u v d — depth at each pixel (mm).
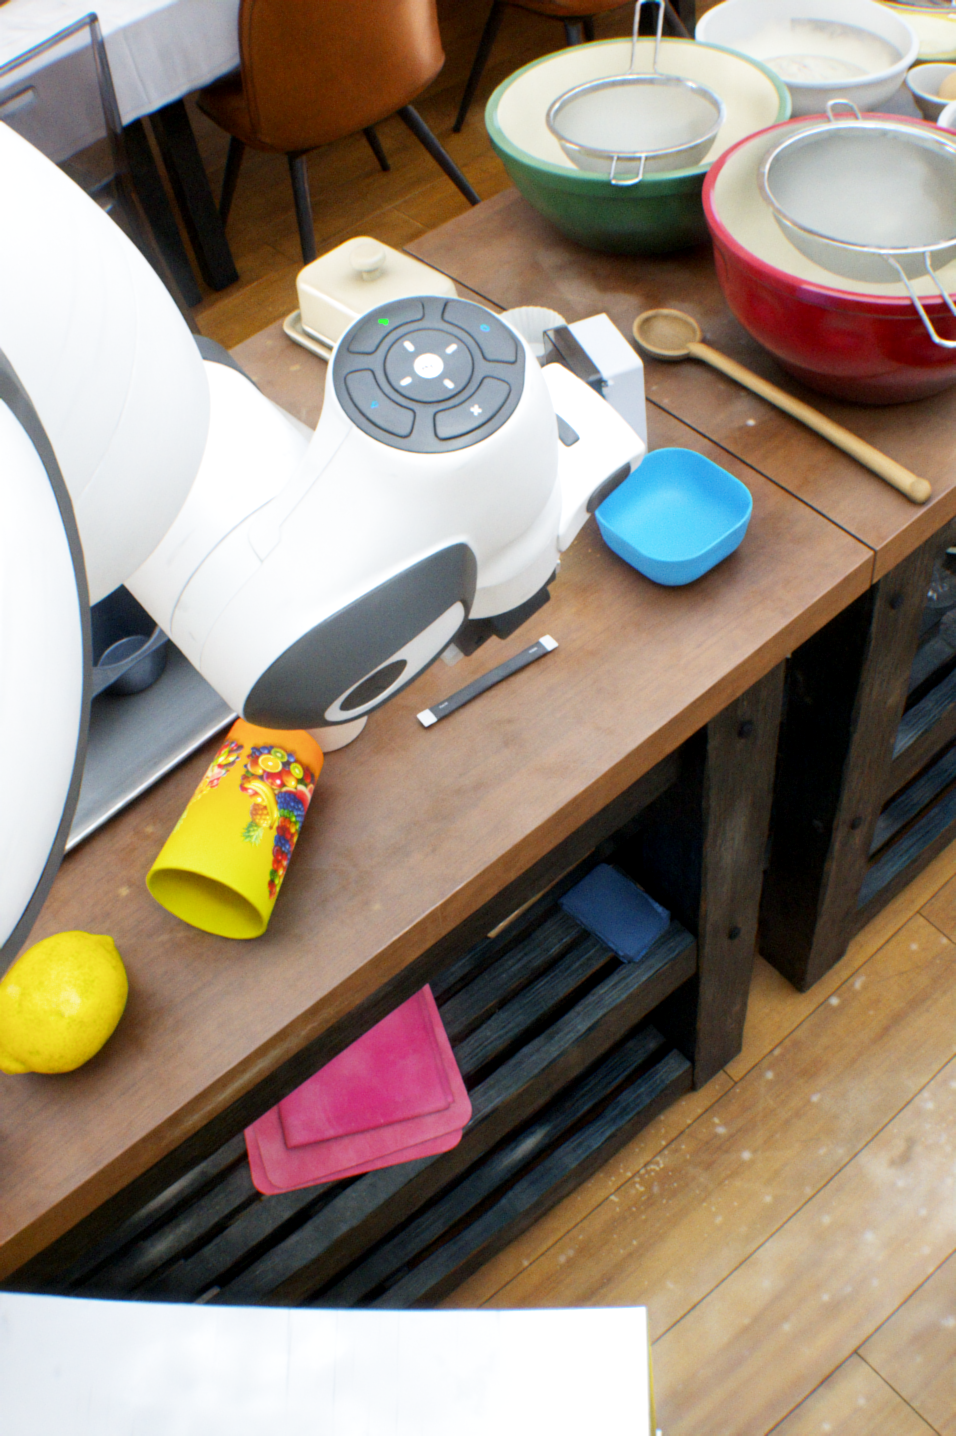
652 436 1031
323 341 1137
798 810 1428
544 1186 1555
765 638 905
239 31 2127
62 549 143
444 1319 663
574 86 1205
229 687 500
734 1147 1644
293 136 2341
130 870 874
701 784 1080
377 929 823
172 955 833
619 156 1052
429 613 496
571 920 1345
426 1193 1269
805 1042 1708
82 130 2236
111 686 939
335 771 894
